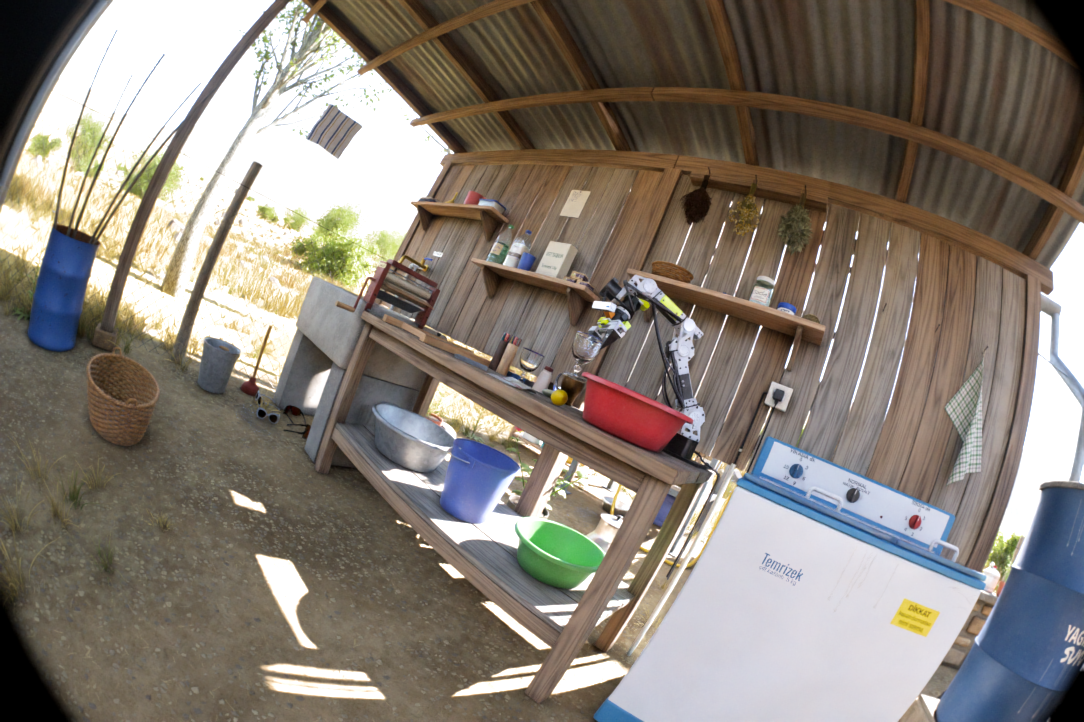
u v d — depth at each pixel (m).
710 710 0.748
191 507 0.921
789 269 1.424
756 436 1.360
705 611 0.850
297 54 3.091
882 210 1.235
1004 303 0.878
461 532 1.310
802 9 0.793
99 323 1.230
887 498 0.963
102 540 0.501
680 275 1.525
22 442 0.388
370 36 1.801
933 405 1.020
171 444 1.121
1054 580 0.342
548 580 1.178
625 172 1.946
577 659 1.224
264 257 11.901
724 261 1.577
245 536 0.996
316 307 2.084
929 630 0.526
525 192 2.282
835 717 0.572
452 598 1.319
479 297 2.241
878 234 1.240
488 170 2.533
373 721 0.624
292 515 1.281
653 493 0.945
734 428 1.410
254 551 0.962
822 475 1.104
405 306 2.014
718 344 1.517
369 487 1.887
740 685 0.738
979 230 1.015
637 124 1.847
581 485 3.921
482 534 1.370
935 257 1.088
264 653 0.632
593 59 1.521
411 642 0.983
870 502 0.993
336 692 0.653
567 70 1.674
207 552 0.808
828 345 1.287
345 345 1.788
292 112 3.410
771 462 1.204
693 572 0.896
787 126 1.339
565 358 1.857
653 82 1.513
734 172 1.628
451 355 1.468
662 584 2.233
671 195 1.766
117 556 0.512
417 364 1.509
